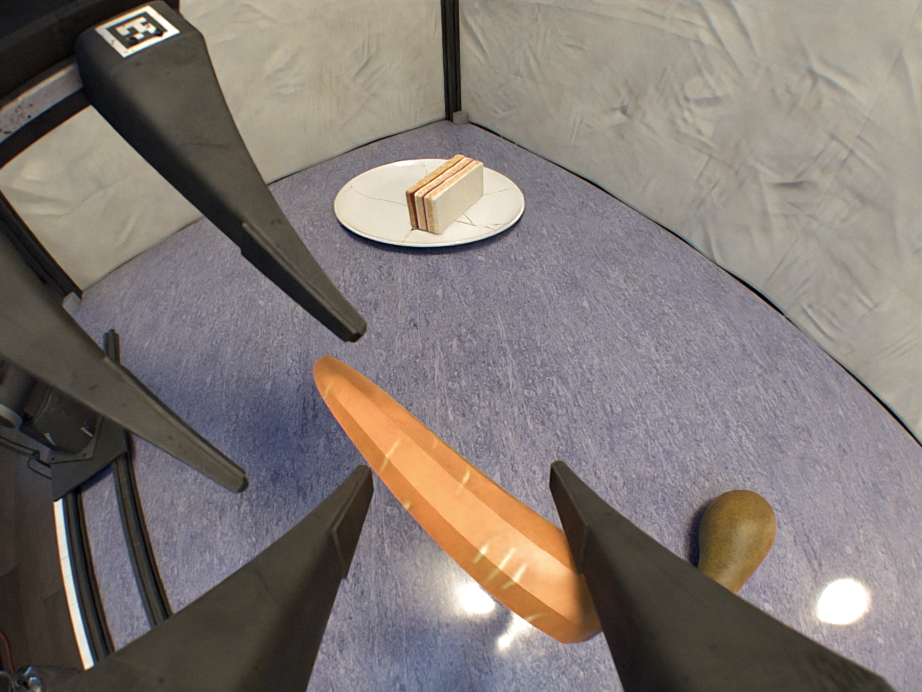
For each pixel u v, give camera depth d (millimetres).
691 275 523
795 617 247
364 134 773
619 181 619
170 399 402
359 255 548
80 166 418
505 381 419
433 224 542
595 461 362
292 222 610
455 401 405
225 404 400
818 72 272
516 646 263
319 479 352
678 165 506
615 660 58
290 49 537
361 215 598
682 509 327
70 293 497
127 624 242
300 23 513
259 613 50
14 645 644
